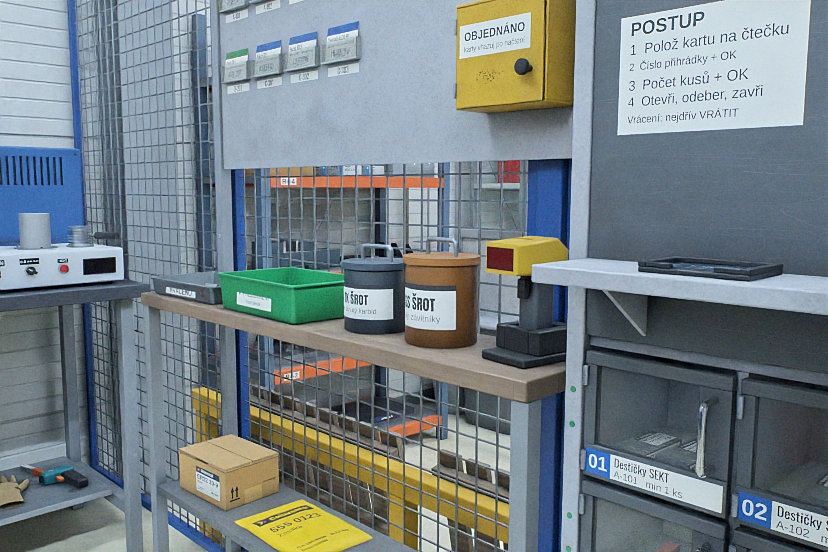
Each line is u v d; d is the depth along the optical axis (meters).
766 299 0.648
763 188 0.752
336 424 2.022
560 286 1.230
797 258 0.734
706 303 0.804
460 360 1.107
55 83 2.650
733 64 0.763
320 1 1.570
